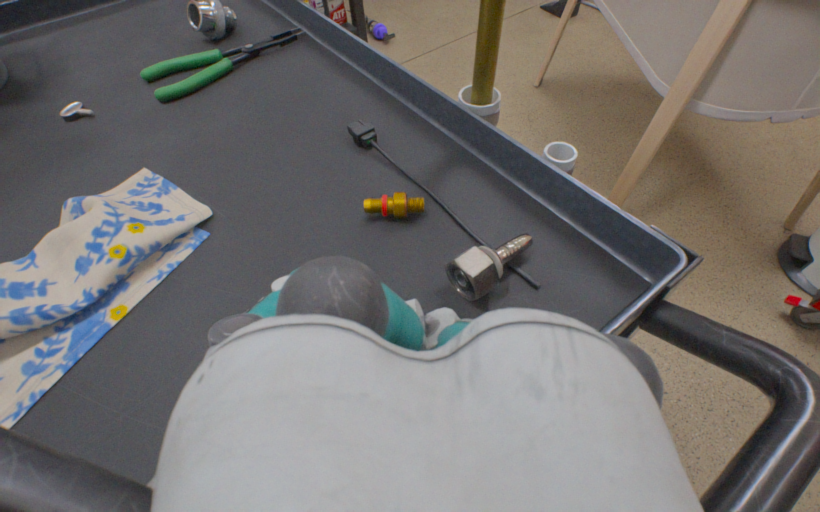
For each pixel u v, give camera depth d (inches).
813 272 45.86
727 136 63.16
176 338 9.63
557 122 67.02
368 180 12.61
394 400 1.98
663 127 40.84
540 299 9.85
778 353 7.40
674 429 38.39
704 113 40.56
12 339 9.72
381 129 14.13
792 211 51.21
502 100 71.38
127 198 12.24
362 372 2.04
